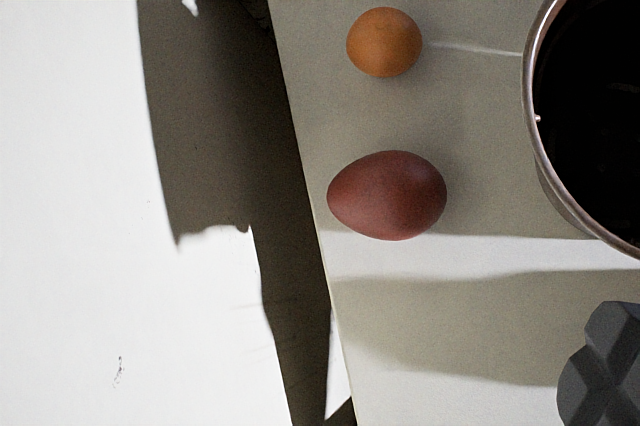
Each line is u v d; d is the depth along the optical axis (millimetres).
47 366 214
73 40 285
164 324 312
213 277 390
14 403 191
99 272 265
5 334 196
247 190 499
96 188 279
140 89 348
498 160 437
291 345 513
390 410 437
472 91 446
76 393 227
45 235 233
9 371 193
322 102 470
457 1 454
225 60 522
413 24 419
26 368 202
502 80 442
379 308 446
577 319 414
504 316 426
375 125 459
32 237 225
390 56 416
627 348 68
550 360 416
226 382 368
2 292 200
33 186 232
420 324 439
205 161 424
